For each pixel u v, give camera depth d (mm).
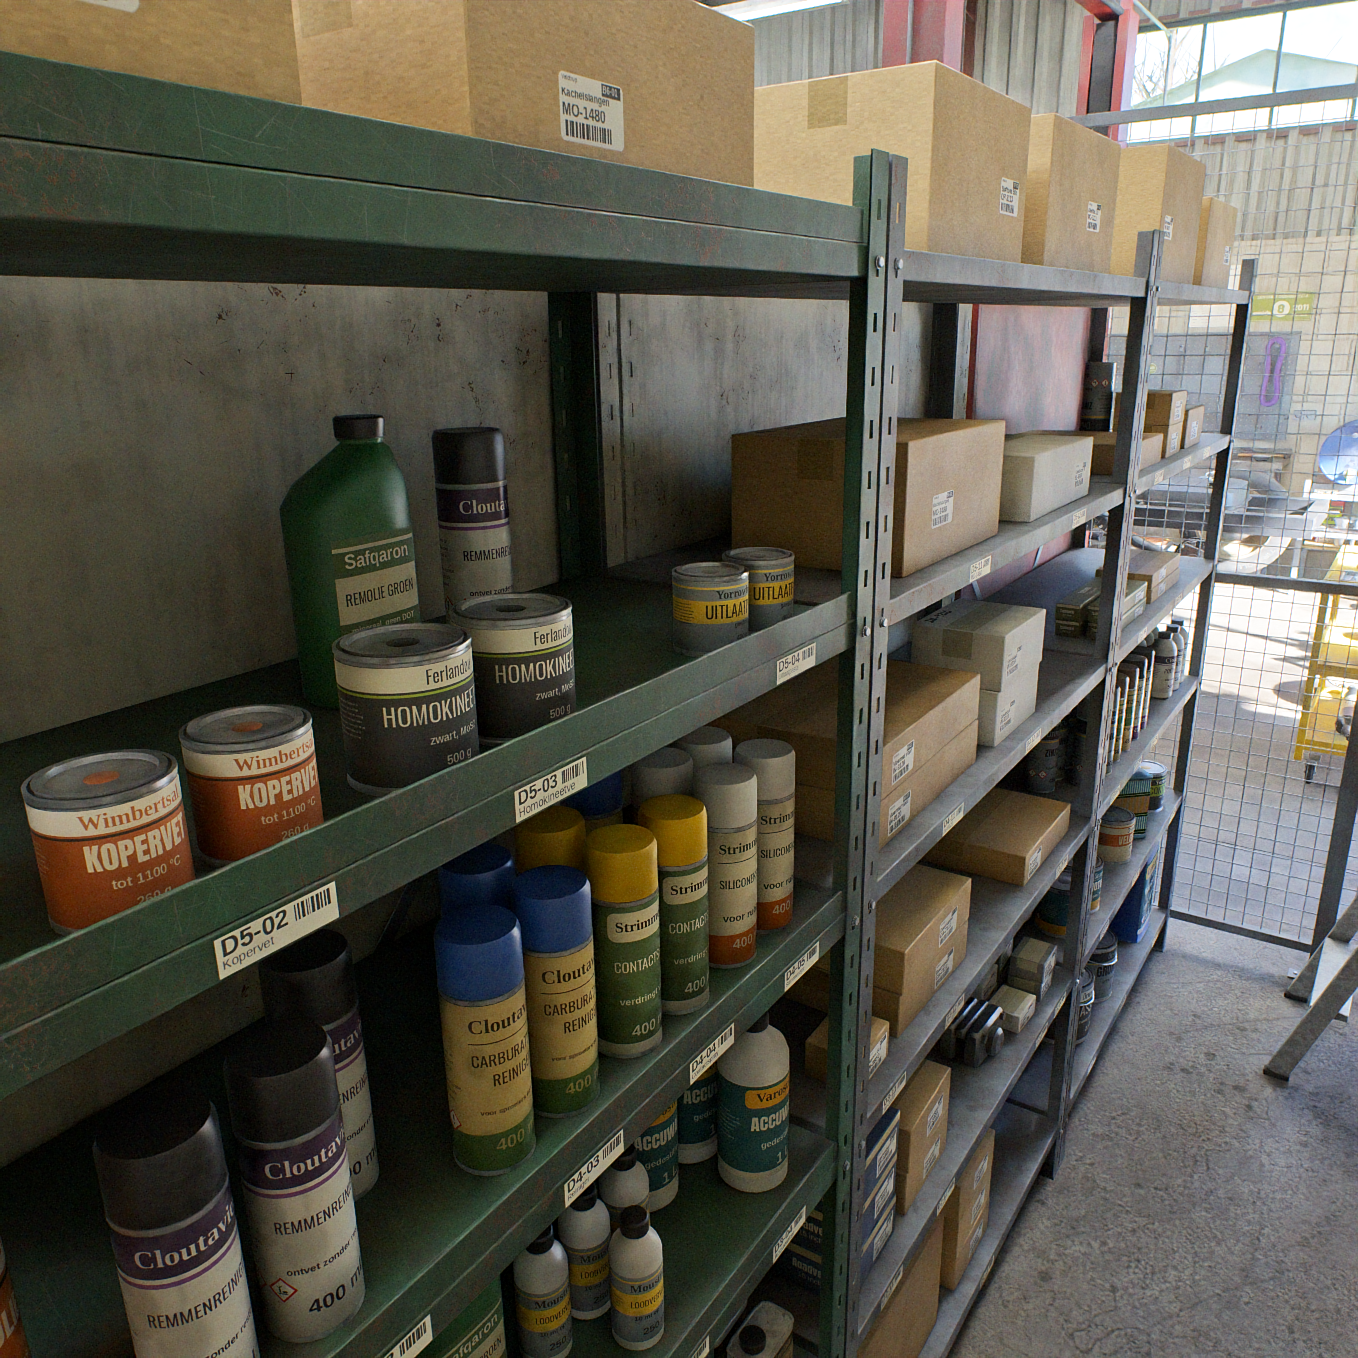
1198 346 8208
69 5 467
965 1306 2021
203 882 545
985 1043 2043
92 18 475
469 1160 857
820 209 943
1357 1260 2265
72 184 443
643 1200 1158
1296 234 7727
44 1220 822
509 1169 861
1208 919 3343
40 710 857
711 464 1591
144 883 553
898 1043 1557
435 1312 748
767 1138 1266
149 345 882
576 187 688
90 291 838
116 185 457
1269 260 7832
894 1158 1644
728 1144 1281
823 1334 1475
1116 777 2459
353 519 848
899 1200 1717
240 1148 680
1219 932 3493
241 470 968
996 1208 2244
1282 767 4778
